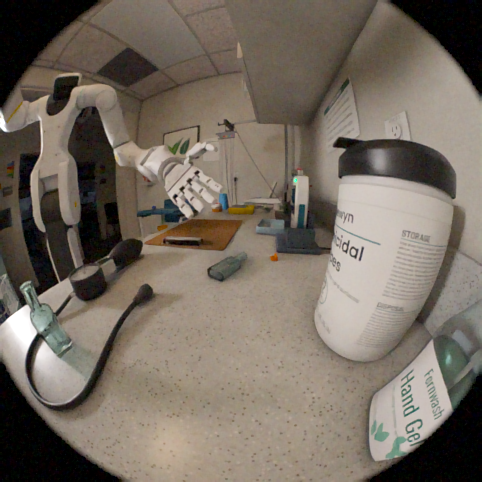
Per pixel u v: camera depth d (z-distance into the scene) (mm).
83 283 128
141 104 1526
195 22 389
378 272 71
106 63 459
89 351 70
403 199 54
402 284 58
